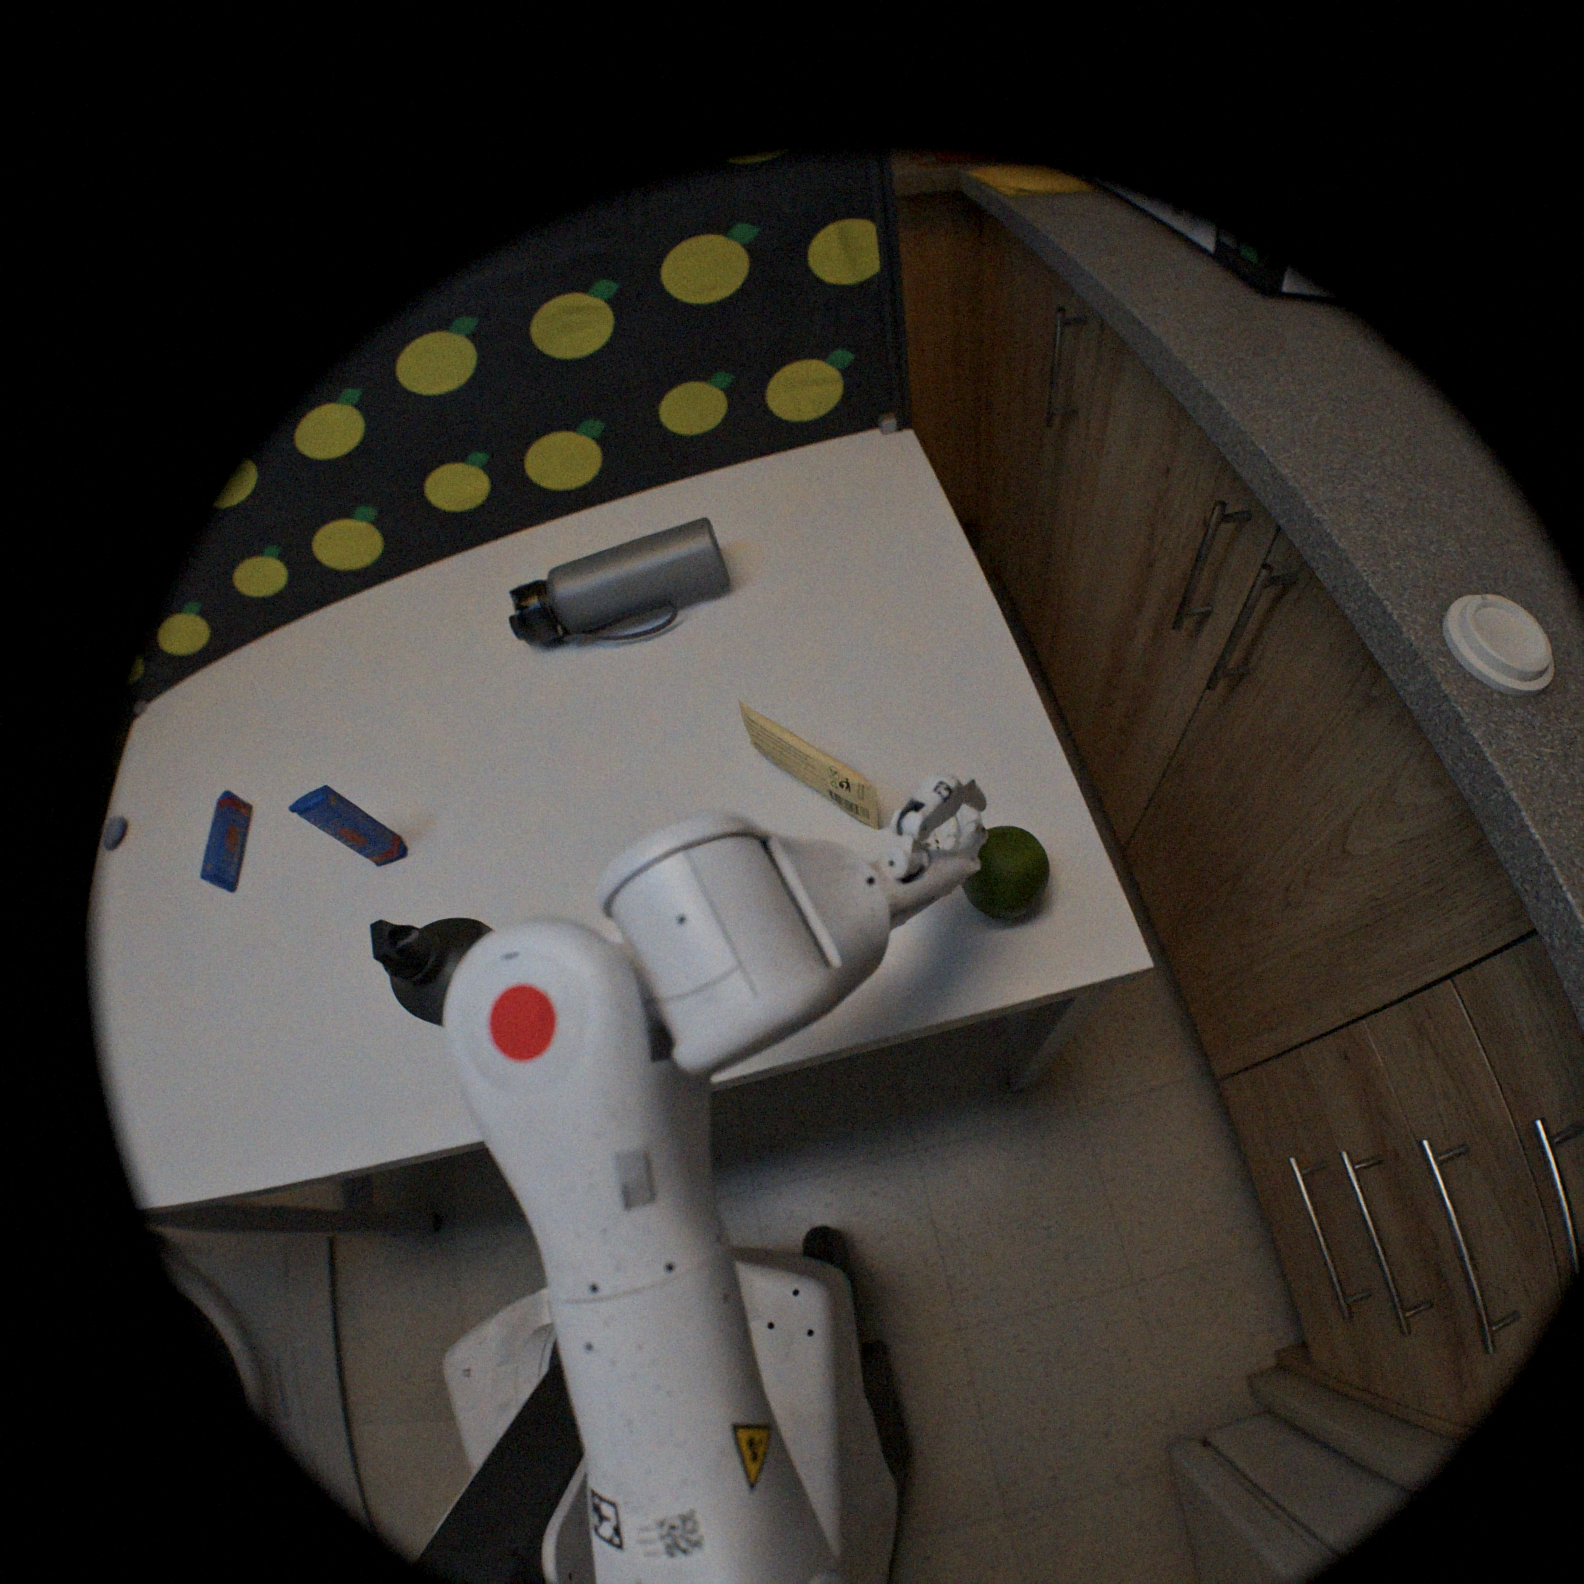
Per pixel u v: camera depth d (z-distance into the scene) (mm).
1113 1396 1043
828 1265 936
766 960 264
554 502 805
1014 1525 987
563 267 564
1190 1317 1073
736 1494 244
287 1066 587
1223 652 677
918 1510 1010
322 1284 1185
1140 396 737
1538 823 380
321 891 654
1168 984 1279
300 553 748
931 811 359
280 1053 593
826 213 579
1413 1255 641
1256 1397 996
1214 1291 1083
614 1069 249
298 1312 1104
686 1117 285
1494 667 413
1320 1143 793
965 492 1498
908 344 1168
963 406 1305
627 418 735
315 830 685
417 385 625
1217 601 729
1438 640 437
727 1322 269
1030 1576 954
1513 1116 482
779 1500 259
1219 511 612
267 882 668
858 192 563
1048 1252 1136
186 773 754
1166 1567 933
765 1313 808
